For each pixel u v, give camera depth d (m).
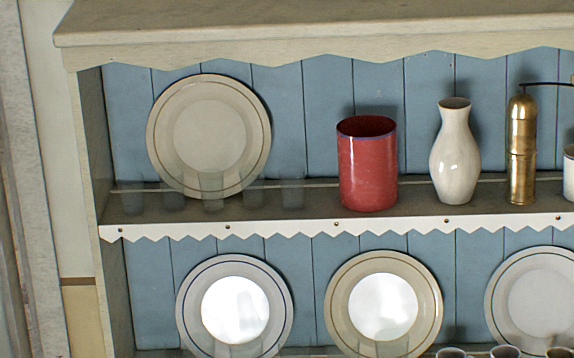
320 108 2.497
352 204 2.412
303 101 2.494
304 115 2.509
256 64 2.465
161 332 2.731
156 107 2.487
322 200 2.465
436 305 2.620
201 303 2.671
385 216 2.389
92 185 2.392
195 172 2.510
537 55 2.428
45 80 2.530
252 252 2.638
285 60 2.249
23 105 2.542
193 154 2.511
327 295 2.631
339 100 2.487
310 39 2.230
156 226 2.420
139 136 2.542
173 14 2.287
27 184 2.616
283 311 2.645
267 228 2.409
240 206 2.462
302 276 2.656
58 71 2.521
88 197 2.398
